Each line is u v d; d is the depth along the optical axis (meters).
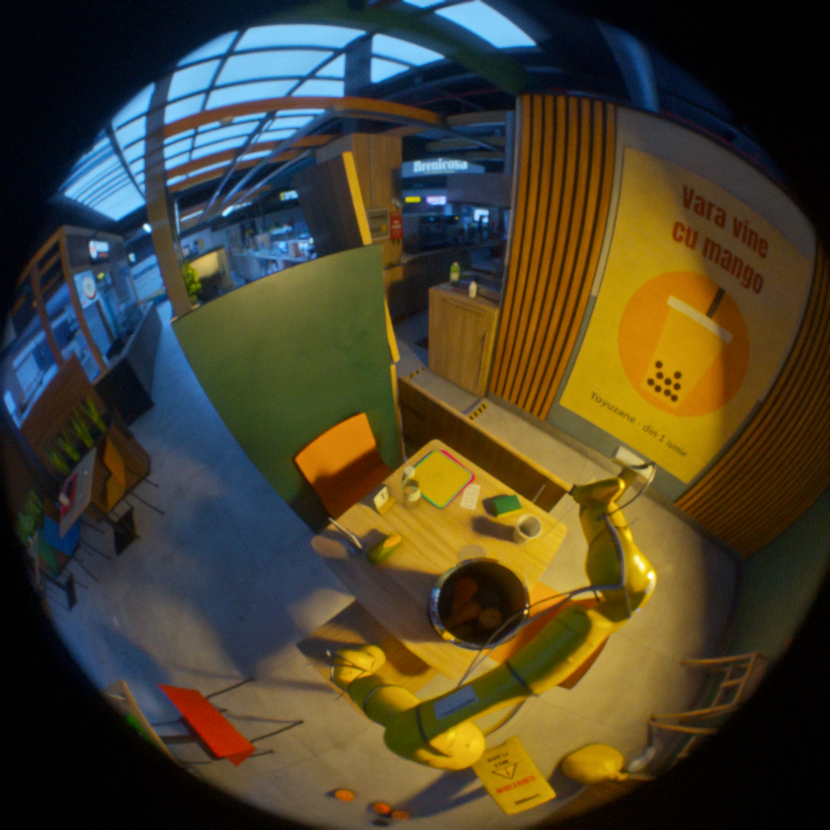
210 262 1.798
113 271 1.967
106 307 3.967
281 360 0.820
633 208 0.832
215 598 1.105
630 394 1.463
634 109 0.357
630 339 1.291
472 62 0.414
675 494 1.451
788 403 0.471
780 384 0.509
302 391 0.954
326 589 1.303
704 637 0.650
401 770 0.439
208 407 2.415
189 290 0.582
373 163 1.960
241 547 1.416
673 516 1.495
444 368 2.629
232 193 2.854
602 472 1.879
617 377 1.483
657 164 0.544
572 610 0.211
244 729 0.437
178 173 0.947
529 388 2.091
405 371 2.797
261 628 1.046
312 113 2.865
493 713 0.751
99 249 1.180
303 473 1.161
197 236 6.772
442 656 0.583
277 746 0.418
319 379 0.991
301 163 3.168
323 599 1.255
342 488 1.303
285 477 1.080
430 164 6.462
